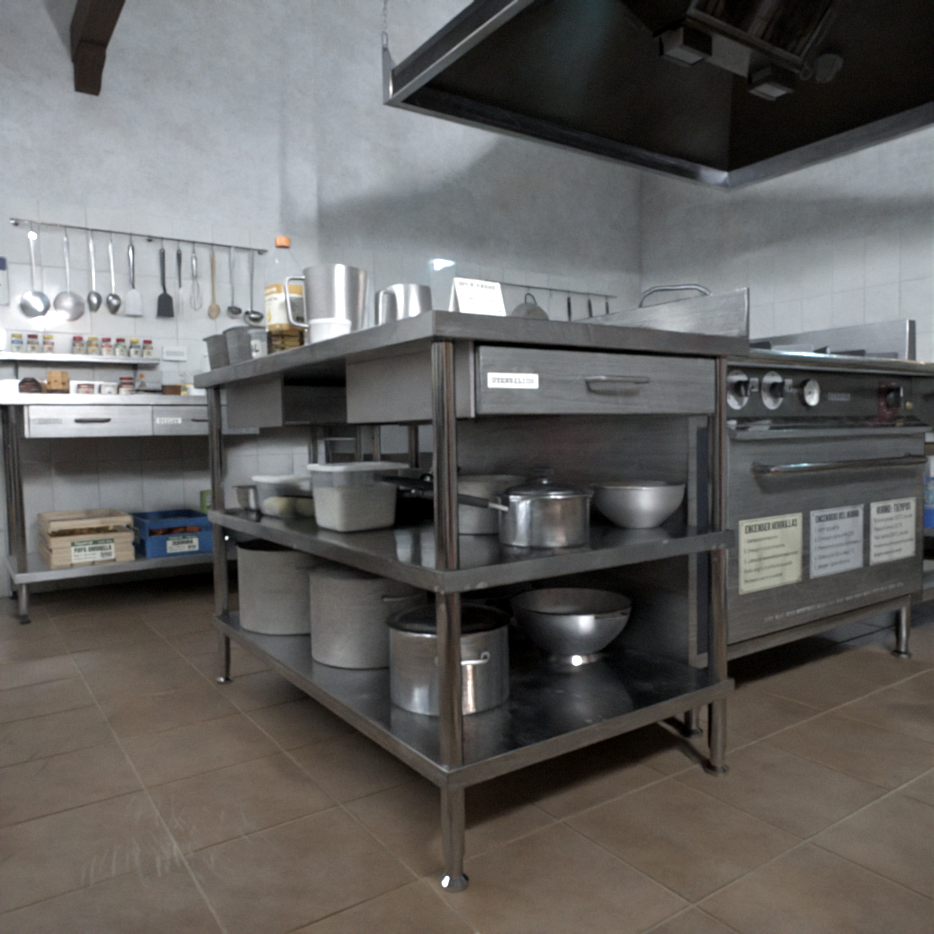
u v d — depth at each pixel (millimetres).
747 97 3136
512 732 1294
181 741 1776
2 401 2803
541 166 5289
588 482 1916
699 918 1099
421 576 1183
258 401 1957
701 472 1687
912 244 4244
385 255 4616
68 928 1105
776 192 4920
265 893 1180
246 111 4006
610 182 5673
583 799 1460
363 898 1162
